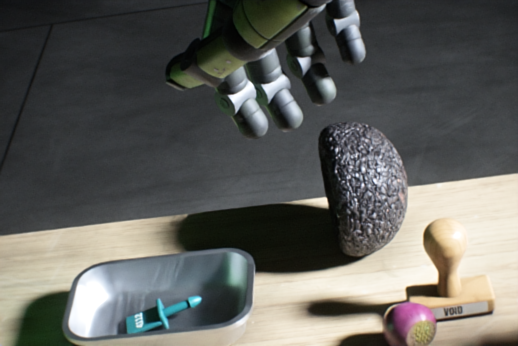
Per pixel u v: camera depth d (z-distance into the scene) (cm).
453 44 328.5
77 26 374.7
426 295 92.1
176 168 295.0
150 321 95.4
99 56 354.2
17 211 289.0
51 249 107.9
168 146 304.5
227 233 106.1
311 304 96.1
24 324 99.2
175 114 317.9
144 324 95.3
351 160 95.3
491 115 294.5
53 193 293.5
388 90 312.2
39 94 339.3
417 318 87.7
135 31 365.2
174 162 297.5
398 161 97.6
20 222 284.7
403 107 303.8
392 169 96.2
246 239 104.9
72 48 361.7
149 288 99.7
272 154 294.0
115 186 292.1
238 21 53.6
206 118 313.7
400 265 98.6
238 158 294.7
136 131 313.3
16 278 104.9
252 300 92.5
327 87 62.7
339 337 92.2
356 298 95.9
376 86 314.9
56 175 300.5
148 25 367.5
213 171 291.4
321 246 102.4
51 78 346.7
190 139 305.8
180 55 58.7
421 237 101.4
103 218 281.0
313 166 286.7
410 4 353.4
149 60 347.1
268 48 54.1
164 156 300.6
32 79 348.0
